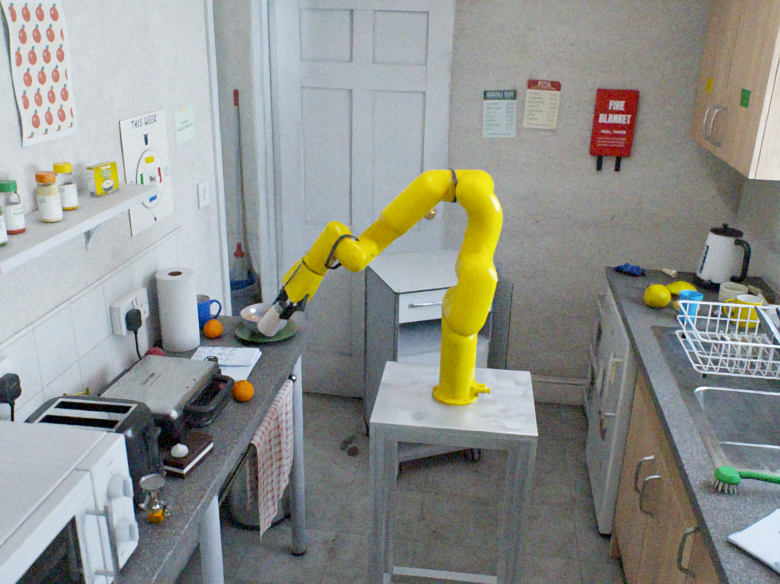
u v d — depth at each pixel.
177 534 1.427
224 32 4.258
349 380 3.728
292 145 3.344
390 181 3.336
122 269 1.988
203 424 1.715
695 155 3.247
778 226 2.801
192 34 2.339
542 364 3.712
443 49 3.079
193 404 1.753
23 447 1.239
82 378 1.829
